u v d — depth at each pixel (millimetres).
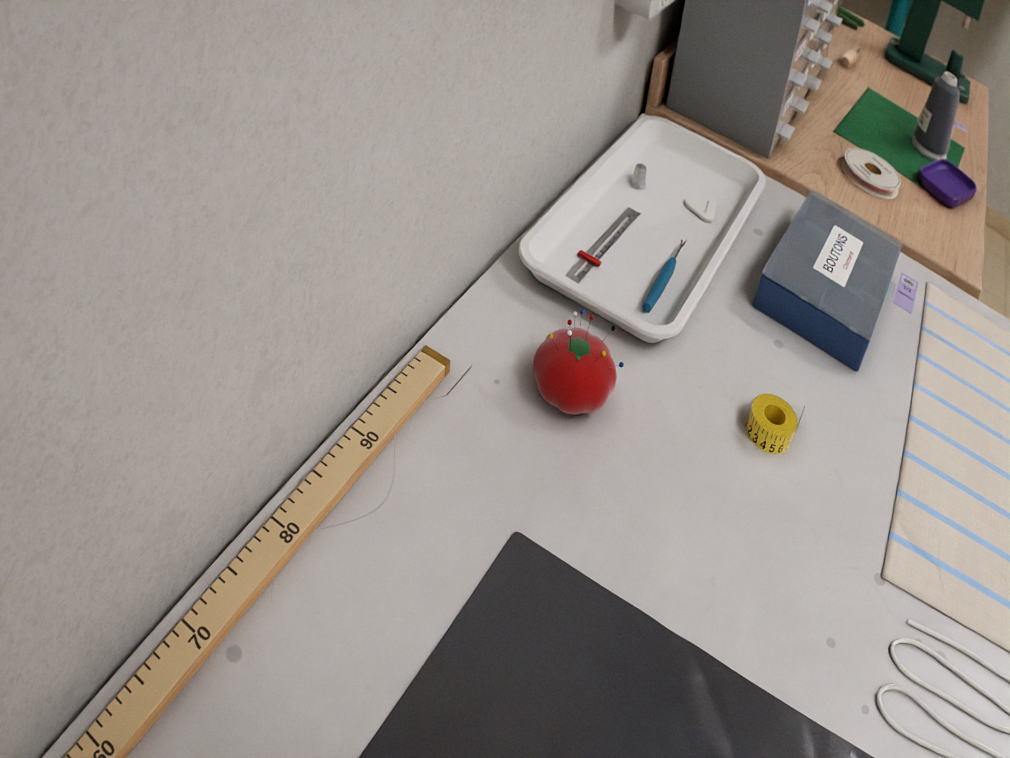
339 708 519
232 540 618
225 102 451
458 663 552
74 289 395
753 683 565
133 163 404
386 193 647
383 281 693
